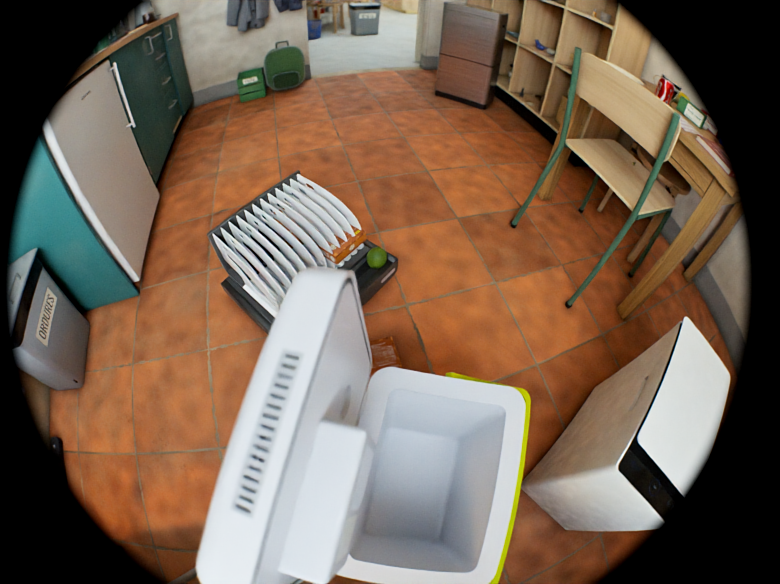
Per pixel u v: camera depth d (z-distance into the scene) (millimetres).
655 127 550
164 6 1262
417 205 1365
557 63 1382
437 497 716
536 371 957
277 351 303
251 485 228
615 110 664
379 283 1088
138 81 1038
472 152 1628
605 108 699
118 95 862
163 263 1178
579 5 1036
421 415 687
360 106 1916
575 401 891
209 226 1293
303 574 225
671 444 372
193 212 1348
